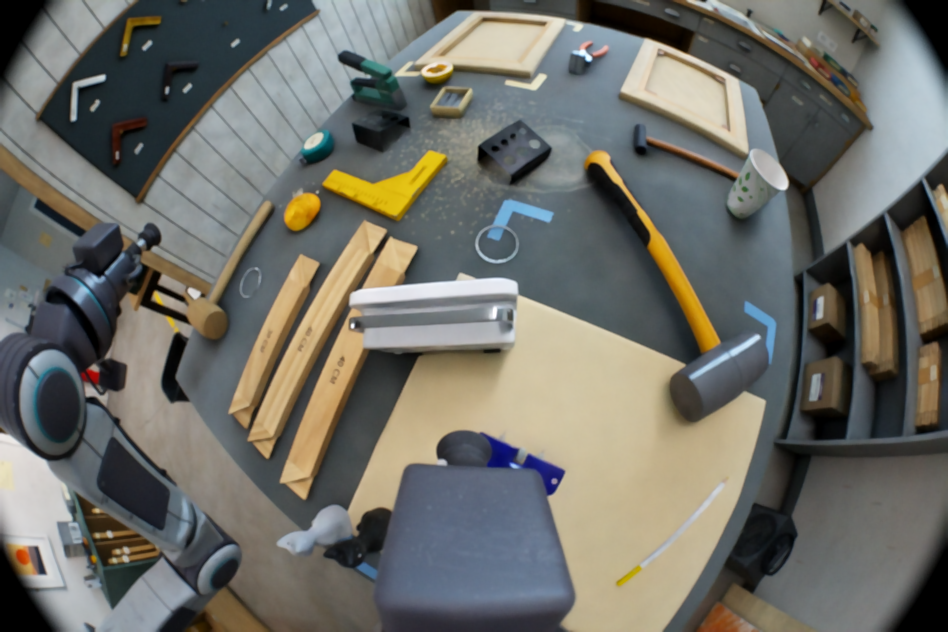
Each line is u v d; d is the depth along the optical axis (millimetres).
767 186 275
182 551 134
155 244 168
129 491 92
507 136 420
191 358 438
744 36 721
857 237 594
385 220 450
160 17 278
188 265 960
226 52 642
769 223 358
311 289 433
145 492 110
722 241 364
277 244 477
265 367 386
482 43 607
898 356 346
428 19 1529
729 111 427
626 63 525
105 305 94
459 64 551
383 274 400
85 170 337
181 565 128
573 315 366
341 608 951
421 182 446
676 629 199
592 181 422
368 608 949
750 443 272
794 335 1038
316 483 341
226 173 976
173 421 1400
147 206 669
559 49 564
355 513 322
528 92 510
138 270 130
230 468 1250
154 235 160
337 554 216
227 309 454
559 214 411
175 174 739
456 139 487
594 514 287
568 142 453
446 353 372
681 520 262
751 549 679
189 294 1357
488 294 255
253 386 378
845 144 678
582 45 534
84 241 79
